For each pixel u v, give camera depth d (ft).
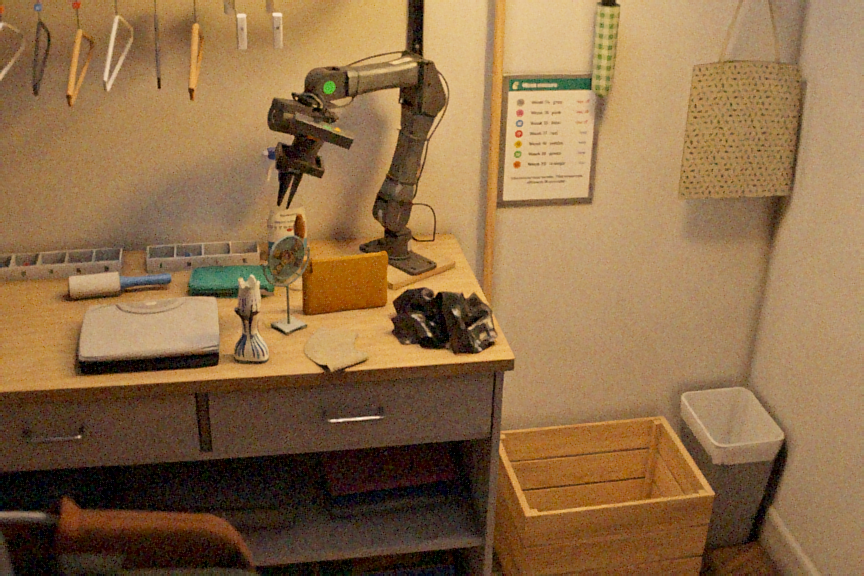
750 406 9.821
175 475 7.859
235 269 7.919
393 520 8.042
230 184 8.317
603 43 8.098
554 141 8.632
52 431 6.830
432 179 8.612
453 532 7.938
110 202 8.191
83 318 7.131
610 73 8.213
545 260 9.107
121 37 7.678
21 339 7.101
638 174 8.928
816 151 8.583
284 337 7.253
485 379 7.263
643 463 10.019
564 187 8.819
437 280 8.071
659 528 8.870
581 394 9.755
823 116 8.431
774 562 9.520
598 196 8.945
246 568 3.115
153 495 7.656
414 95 7.753
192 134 8.092
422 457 8.271
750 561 9.553
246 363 6.940
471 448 8.155
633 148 8.819
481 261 9.000
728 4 8.432
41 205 8.092
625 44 8.424
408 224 8.738
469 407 7.335
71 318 7.384
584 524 8.692
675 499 8.766
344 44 8.020
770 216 9.338
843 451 8.401
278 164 7.389
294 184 7.522
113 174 8.103
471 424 7.397
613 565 8.950
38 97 7.740
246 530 7.871
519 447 9.668
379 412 7.220
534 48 8.304
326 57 8.037
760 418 9.630
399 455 8.305
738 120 8.565
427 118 7.809
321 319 7.490
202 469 7.922
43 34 7.553
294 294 7.807
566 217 8.973
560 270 9.174
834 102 8.249
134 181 8.158
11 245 8.178
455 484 8.460
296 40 7.939
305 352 7.073
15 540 2.840
